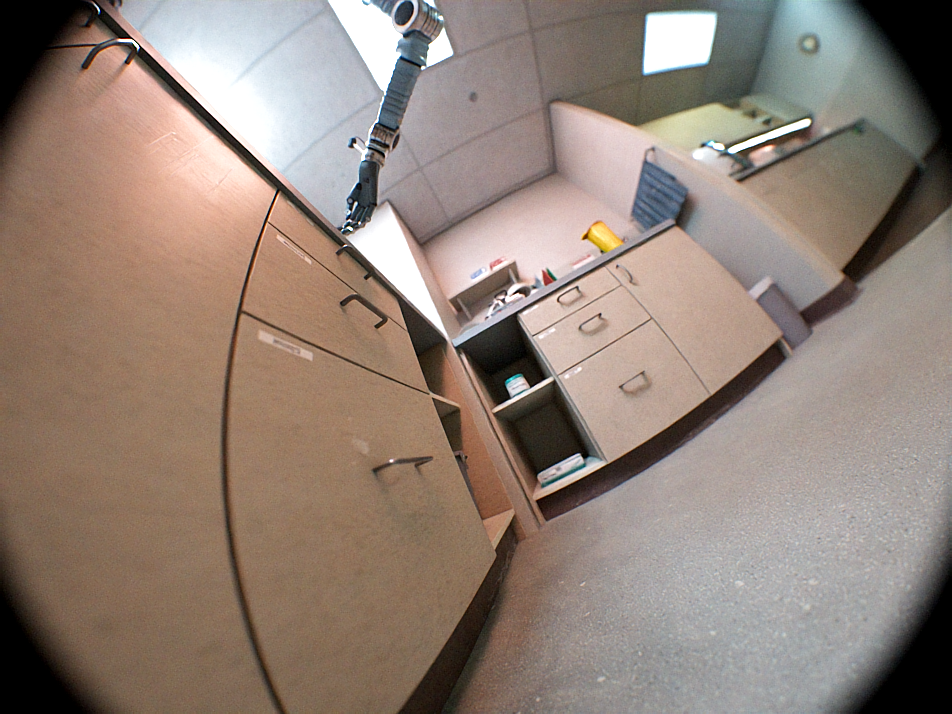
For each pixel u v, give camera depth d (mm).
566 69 1238
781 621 72
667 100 1559
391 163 1535
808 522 128
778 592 96
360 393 334
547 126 1652
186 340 131
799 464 211
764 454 310
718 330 729
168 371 111
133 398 82
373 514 230
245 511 120
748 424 469
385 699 98
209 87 604
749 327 680
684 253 870
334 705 73
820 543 97
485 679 186
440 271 2089
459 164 1743
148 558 54
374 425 325
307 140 1148
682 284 836
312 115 1037
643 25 912
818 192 615
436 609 210
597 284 970
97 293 70
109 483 53
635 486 642
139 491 67
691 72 1270
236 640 65
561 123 1532
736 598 127
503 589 426
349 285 472
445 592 241
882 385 135
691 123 1386
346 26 691
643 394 772
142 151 103
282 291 270
